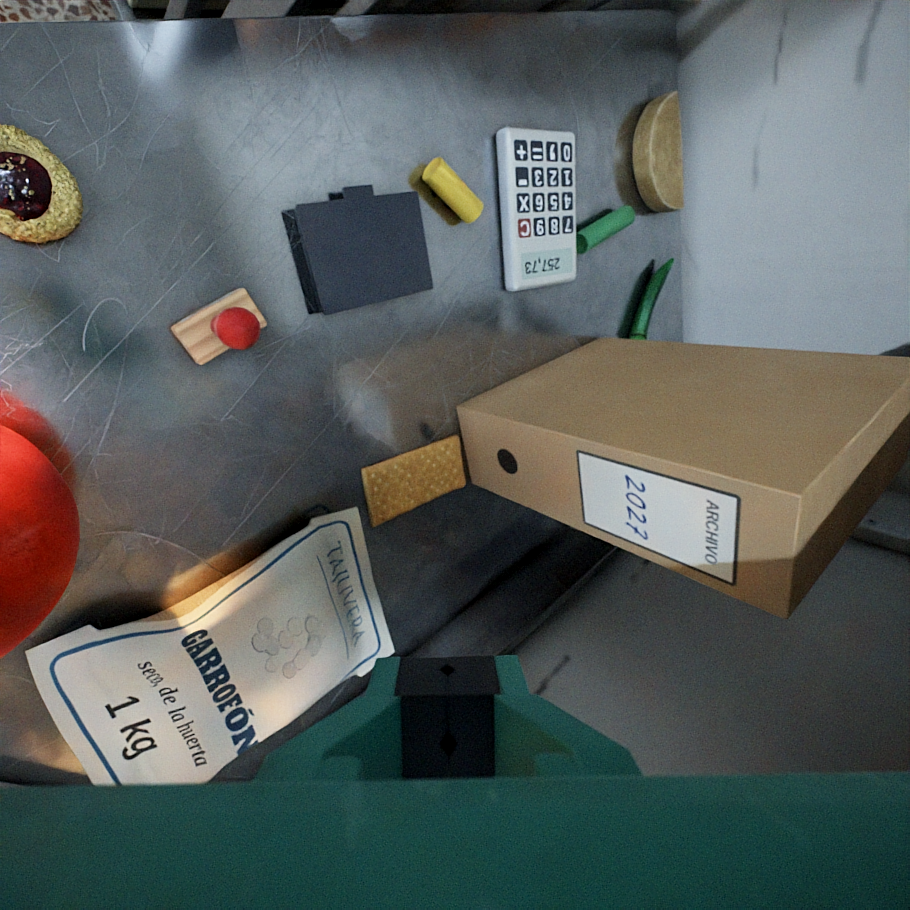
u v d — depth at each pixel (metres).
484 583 0.637
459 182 0.453
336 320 0.436
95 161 0.315
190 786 0.053
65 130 0.303
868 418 0.350
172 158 0.339
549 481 0.466
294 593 0.430
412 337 0.488
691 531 0.361
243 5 0.572
